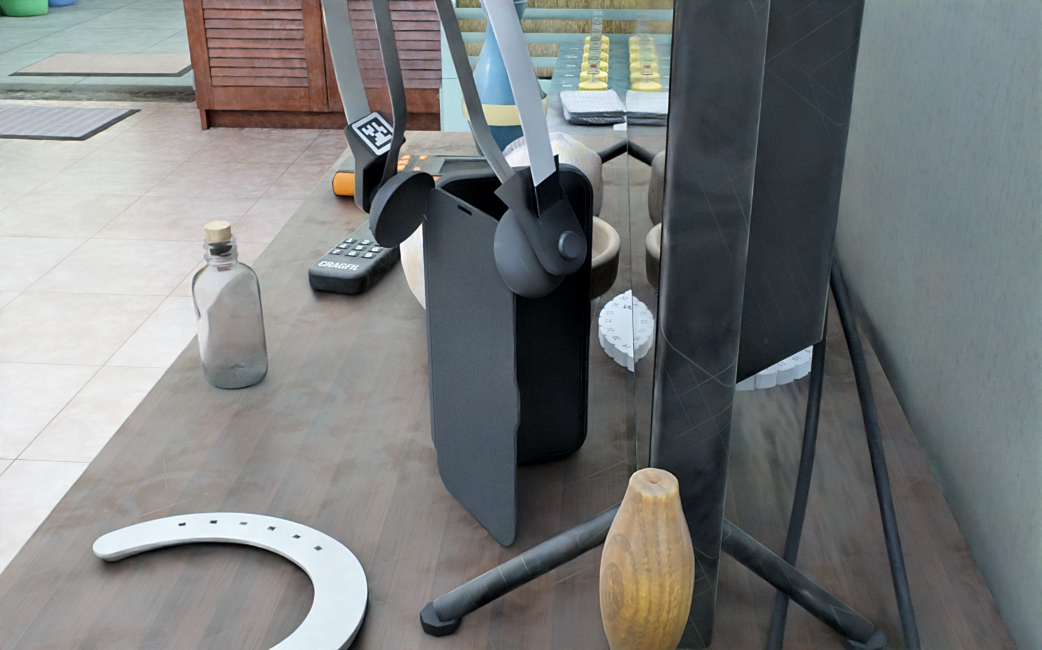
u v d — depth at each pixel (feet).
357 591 1.555
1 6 17.245
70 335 6.563
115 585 1.615
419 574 1.634
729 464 1.908
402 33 10.272
